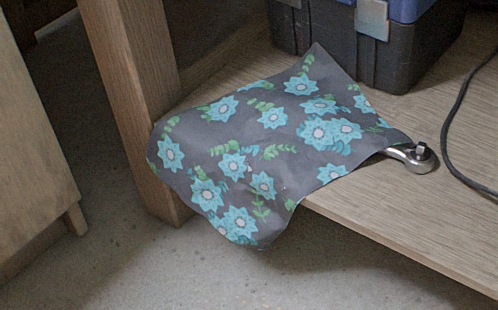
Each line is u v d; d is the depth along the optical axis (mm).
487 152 822
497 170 802
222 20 1334
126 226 994
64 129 1123
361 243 984
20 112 774
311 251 973
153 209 989
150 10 760
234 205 826
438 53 923
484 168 804
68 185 886
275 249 973
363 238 990
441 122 855
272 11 897
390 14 793
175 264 952
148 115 831
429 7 814
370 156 812
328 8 839
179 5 1364
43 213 869
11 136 778
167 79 833
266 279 939
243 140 813
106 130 1124
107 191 1037
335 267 956
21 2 1201
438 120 857
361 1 796
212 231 992
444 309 915
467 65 931
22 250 923
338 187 778
